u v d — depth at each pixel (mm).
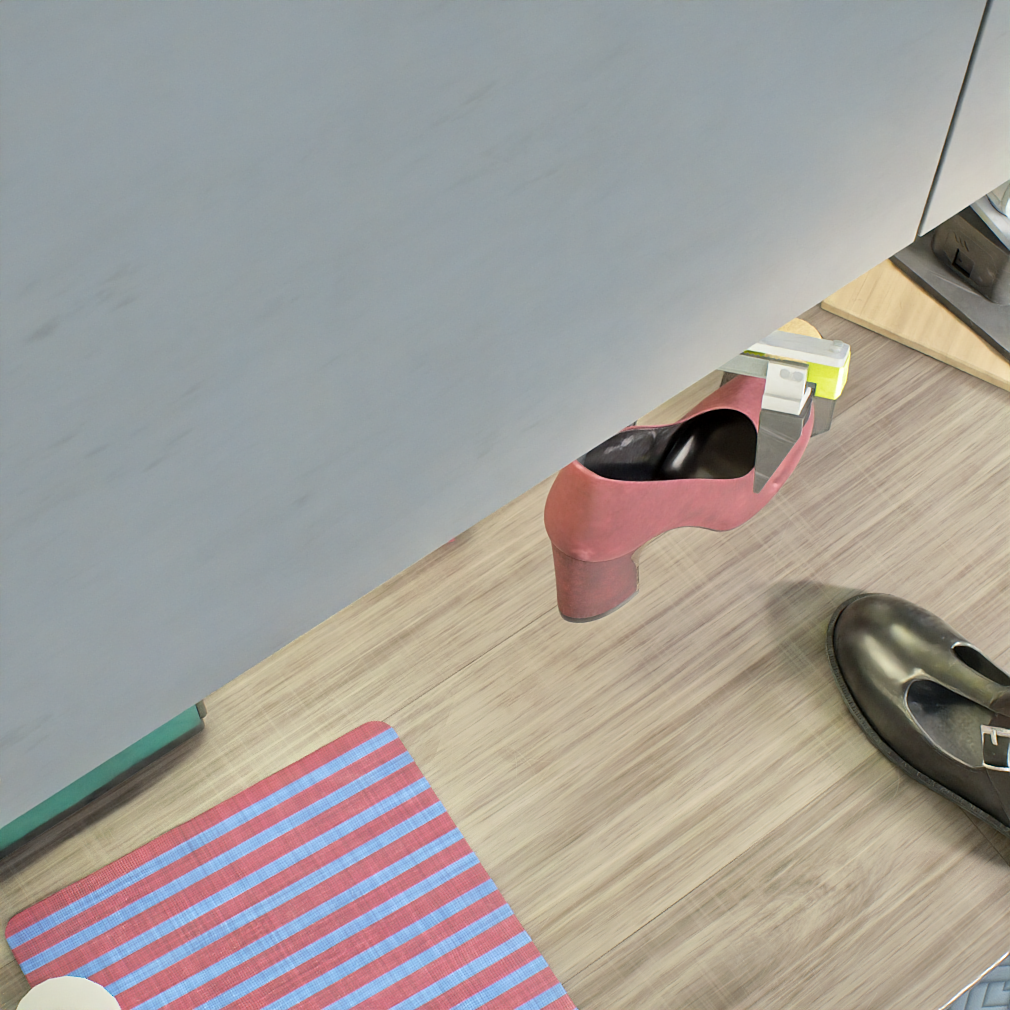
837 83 607
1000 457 1277
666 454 1174
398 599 1222
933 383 1306
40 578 527
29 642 550
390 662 1200
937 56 640
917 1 598
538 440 673
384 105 462
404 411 592
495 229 542
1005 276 1286
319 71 435
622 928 1114
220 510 565
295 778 1159
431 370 583
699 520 1101
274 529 597
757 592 1226
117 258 440
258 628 644
